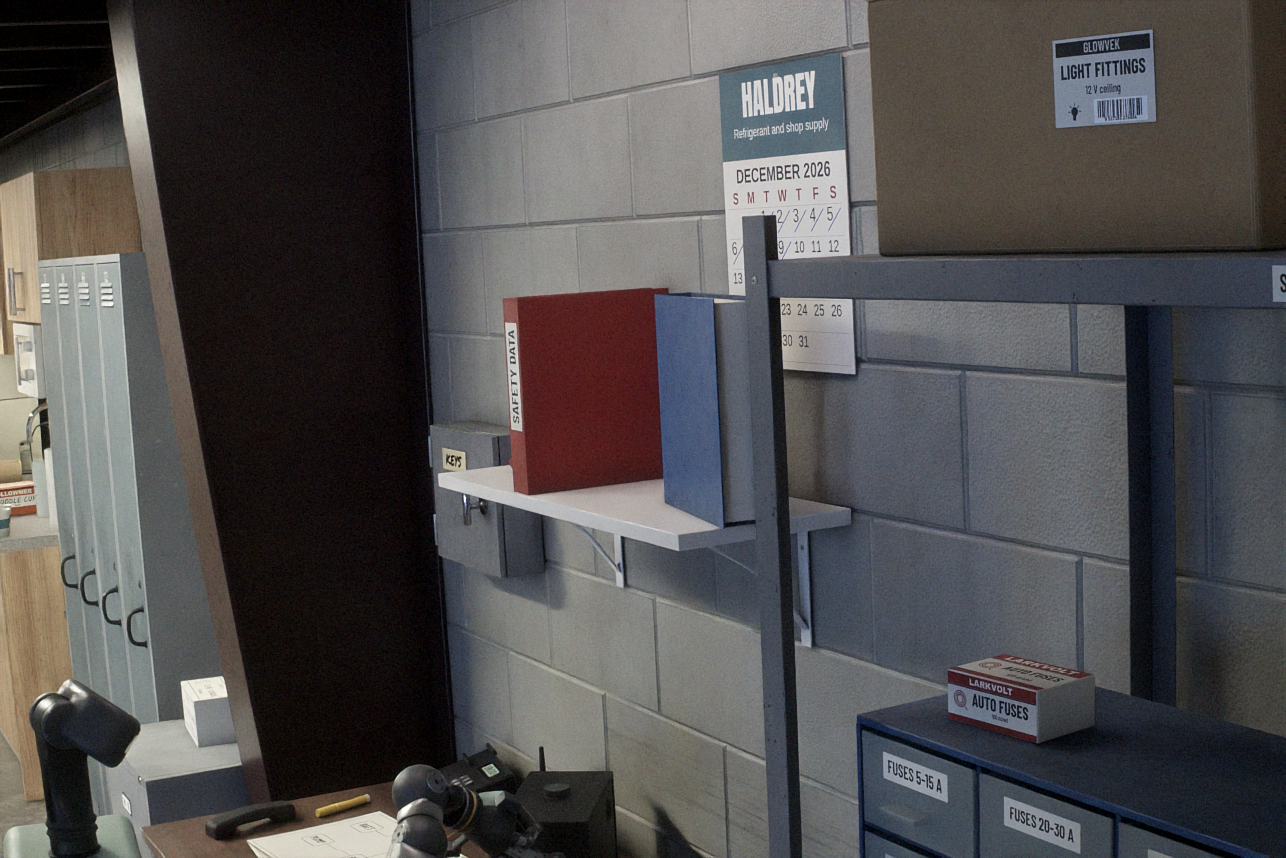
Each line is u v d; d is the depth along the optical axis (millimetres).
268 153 3540
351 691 3700
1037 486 2030
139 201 3486
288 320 3584
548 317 2622
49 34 5489
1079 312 1940
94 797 5196
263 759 3511
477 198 3354
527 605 3324
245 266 3532
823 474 2418
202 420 3507
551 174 3066
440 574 3681
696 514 2349
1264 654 1739
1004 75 1353
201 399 3503
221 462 3532
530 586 3304
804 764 2524
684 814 2858
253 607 3583
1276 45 1174
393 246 3687
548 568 3228
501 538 3186
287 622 3621
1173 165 1225
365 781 3727
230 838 3185
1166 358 1797
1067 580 1997
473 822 2363
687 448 2365
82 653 5079
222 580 3483
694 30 2602
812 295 1484
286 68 3546
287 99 3552
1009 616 2094
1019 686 1438
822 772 2484
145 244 3507
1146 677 1849
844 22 2274
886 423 2279
